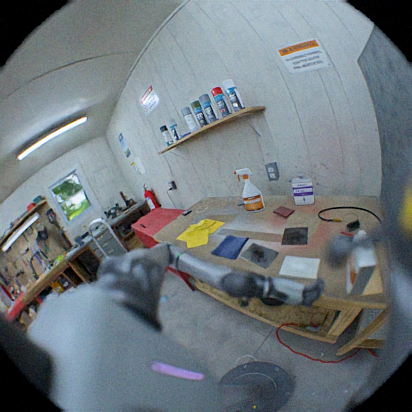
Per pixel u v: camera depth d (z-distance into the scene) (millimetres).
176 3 382
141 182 2592
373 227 411
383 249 309
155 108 1328
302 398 288
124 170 2921
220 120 784
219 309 1346
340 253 101
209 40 615
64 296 116
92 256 2690
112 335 89
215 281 389
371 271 217
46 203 1962
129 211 2662
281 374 541
